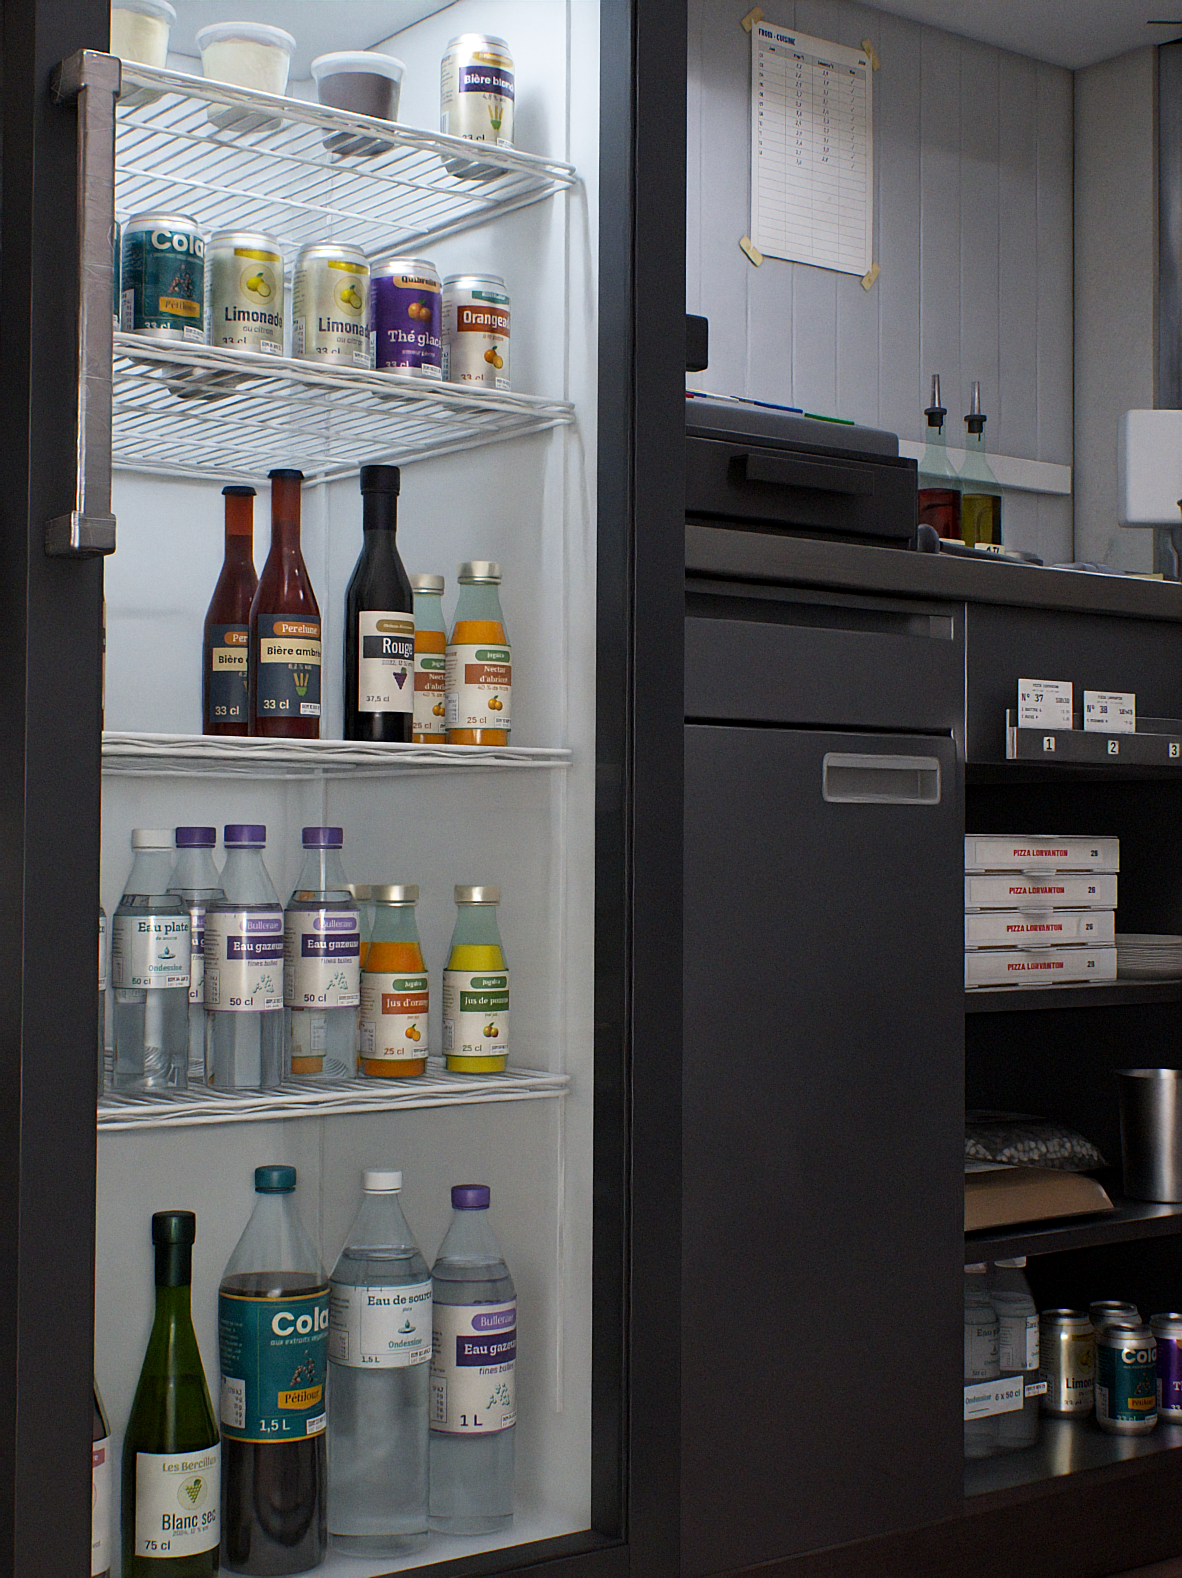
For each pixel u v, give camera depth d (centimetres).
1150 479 297.9
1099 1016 285.8
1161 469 297.9
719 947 210.5
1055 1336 260.2
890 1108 223.3
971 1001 232.3
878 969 222.7
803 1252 216.0
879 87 302.1
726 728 211.5
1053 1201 244.9
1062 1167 275.4
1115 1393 253.0
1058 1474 237.3
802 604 221.8
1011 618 235.2
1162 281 313.7
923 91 306.9
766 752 214.4
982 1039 301.5
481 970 198.1
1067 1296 288.9
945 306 308.7
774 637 215.4
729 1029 211.0
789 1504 214.3
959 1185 229.0
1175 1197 258.2
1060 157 323.4
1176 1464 248.5
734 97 286.5
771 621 219.4
